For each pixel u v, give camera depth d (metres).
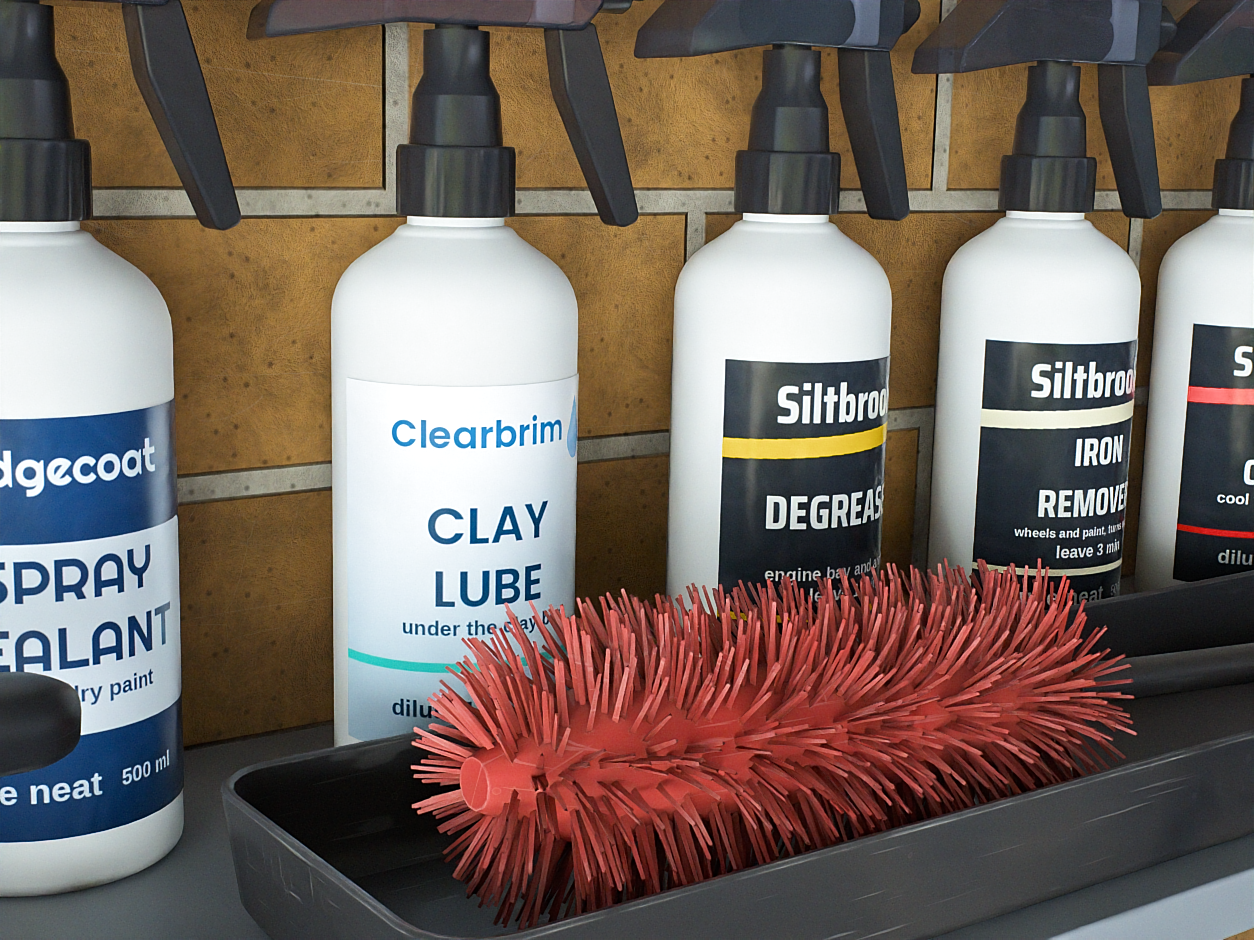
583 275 0.617
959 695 0.454
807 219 0.581
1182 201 0.794
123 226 0.522
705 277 0.576
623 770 0.398
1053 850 0.450
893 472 0.718
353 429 0.508
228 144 0.536
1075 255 0.638
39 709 0.350
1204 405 0.722
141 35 0.453
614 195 0.533
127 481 0.443
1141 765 0.462
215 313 0.543
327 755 0.457
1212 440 0.722
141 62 0.457
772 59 0.578
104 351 0.433
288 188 0.550
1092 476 0.649
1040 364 0.639
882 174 0.614
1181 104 0.783
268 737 0.572
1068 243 0.642
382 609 0.511
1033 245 0.642
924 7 0.688
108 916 0.440
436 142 0.506
